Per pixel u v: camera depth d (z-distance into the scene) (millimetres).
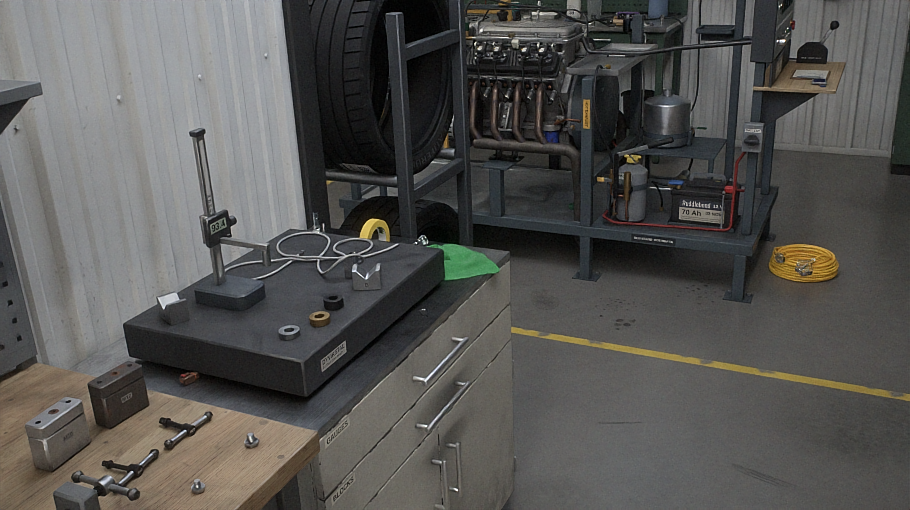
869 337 3564
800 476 2749
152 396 1600
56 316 1838
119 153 1929
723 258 4386
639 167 4064
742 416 3074
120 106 1924
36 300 1780
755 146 3731
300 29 2443
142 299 2045
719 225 3987
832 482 2715
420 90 3142
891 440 2904
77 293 1854
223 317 1832
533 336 3700
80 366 1846
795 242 4540
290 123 2454
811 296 3940
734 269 3878
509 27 4295
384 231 2312
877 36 5640
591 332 3711
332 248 2172
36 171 1746
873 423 2999
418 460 1984
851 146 5935
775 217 4893
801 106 5991
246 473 1369
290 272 2041
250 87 2312
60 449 1403
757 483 2726
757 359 3438
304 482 1637
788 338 3586
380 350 1854
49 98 1757
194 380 1762
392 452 1861
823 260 4175
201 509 1292
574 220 4203
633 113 4693
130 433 1489
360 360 1817
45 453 1380
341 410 1649
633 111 4689
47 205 1773
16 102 1495
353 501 1734
